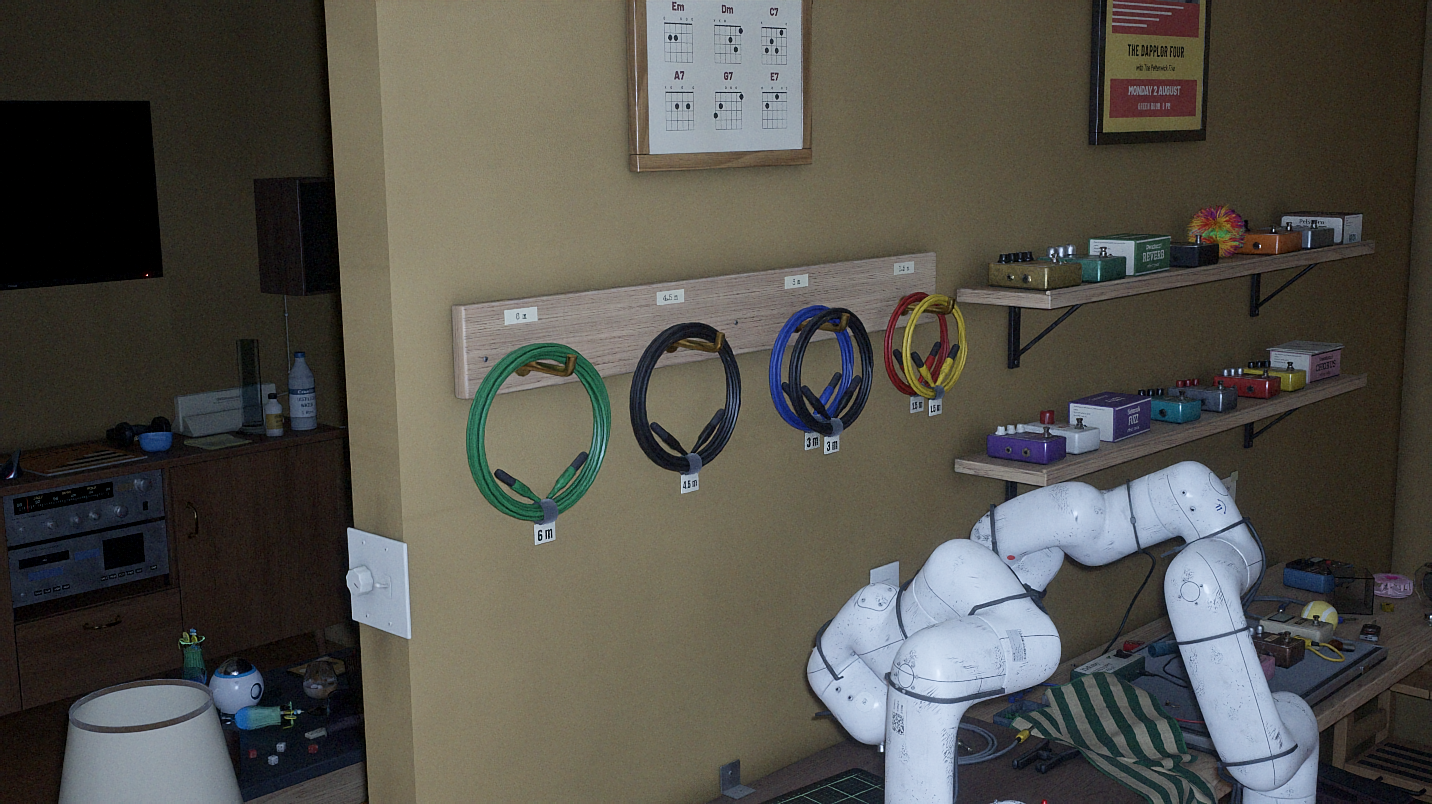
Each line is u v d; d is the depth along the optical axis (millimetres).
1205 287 3208
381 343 1830
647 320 2063
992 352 2687
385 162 1779
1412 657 2966
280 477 5083
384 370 1834
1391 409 3985
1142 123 2926
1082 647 3014
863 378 2294
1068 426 2687
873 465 2485
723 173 2170
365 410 1871
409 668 1882
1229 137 3210
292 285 5309
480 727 1970
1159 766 2382
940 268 2554
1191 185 3119
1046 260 2670
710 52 2104
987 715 2701
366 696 1955
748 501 2283
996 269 2579
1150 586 3182
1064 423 2714
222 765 2161
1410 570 4071
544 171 1945
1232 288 3293
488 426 1926
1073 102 2781
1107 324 2948
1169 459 3180
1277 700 1835
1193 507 1837
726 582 2268
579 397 2027
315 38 5531
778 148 2221
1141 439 2765
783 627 2371
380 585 1867
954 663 1449
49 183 4856
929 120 2489
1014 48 2634
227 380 5434
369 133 1790
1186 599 1760
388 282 1804
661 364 2091
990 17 2575
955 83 2527
